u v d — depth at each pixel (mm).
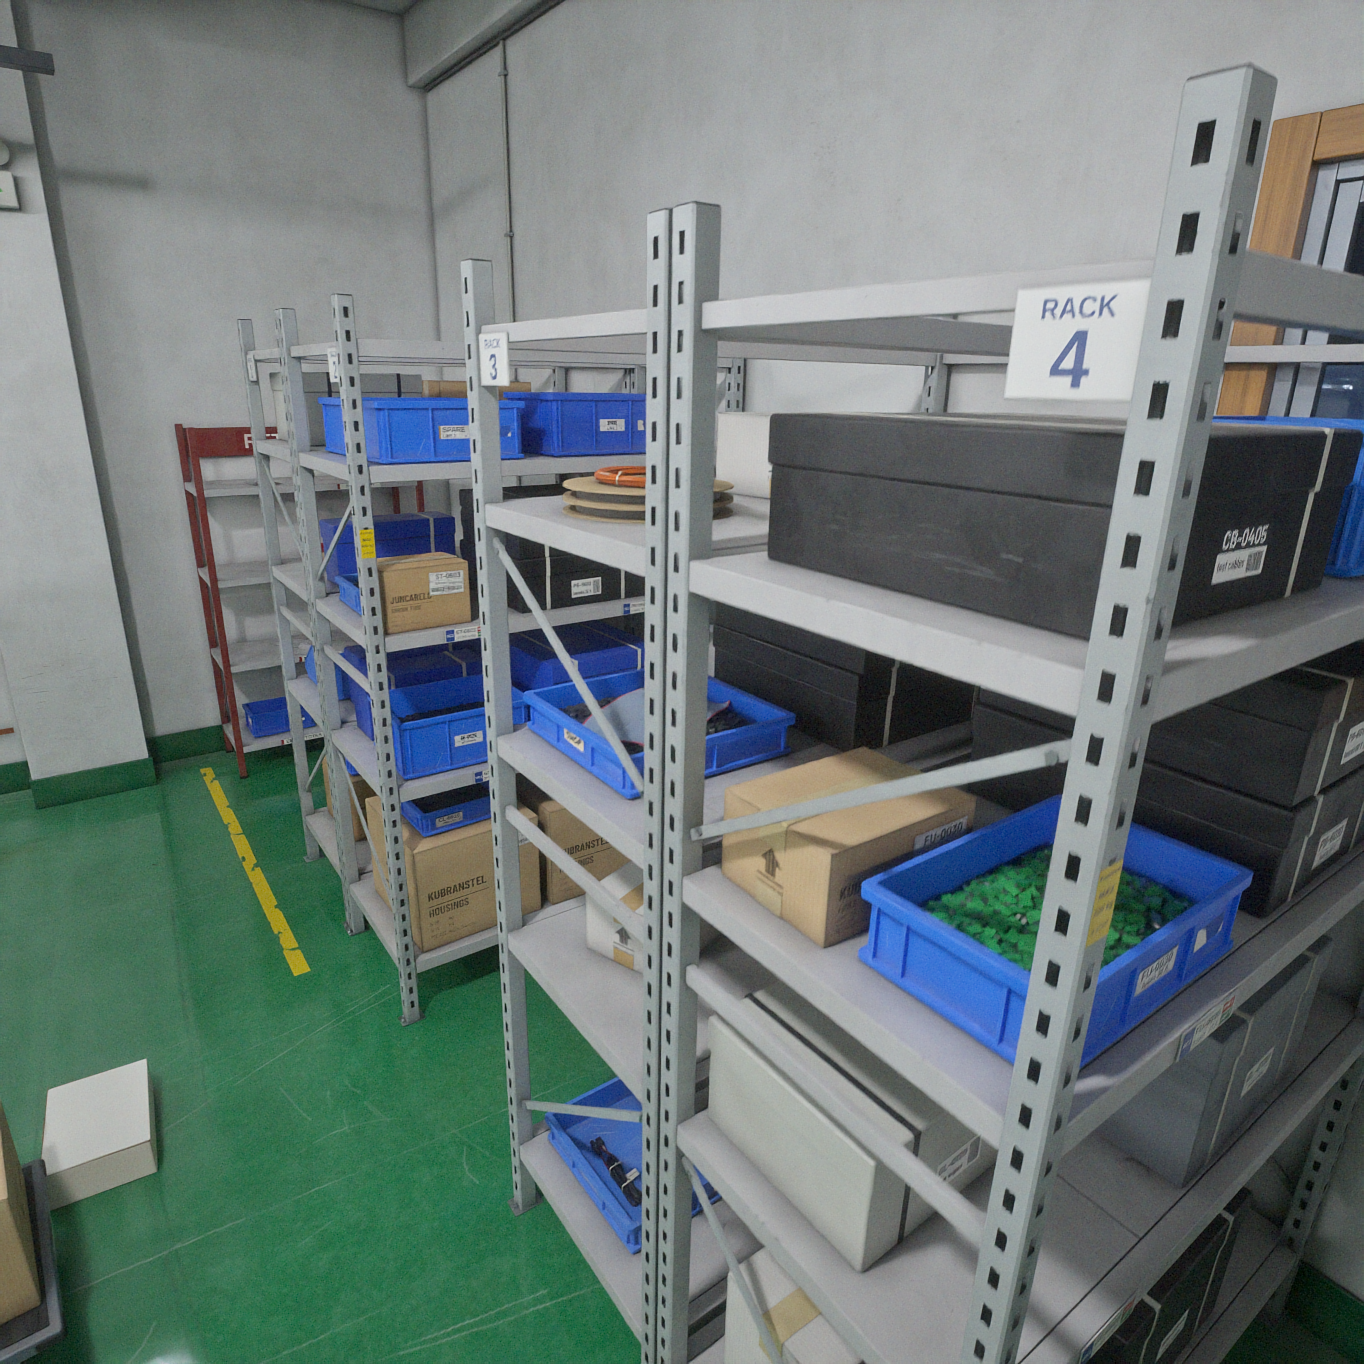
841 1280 1084
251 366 2820
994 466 765
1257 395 1561
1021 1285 852
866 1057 1191
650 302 1002
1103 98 1698
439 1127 2231
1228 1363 1704
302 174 3992
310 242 4087
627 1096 2070
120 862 3420
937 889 1056
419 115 4207
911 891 1022
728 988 1613
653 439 1066
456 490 4721
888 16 2056
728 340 1055
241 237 3922
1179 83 1586
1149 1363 1400
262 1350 1702
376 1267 1871
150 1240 1917
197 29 3626
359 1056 2462
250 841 3596
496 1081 2383
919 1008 931
